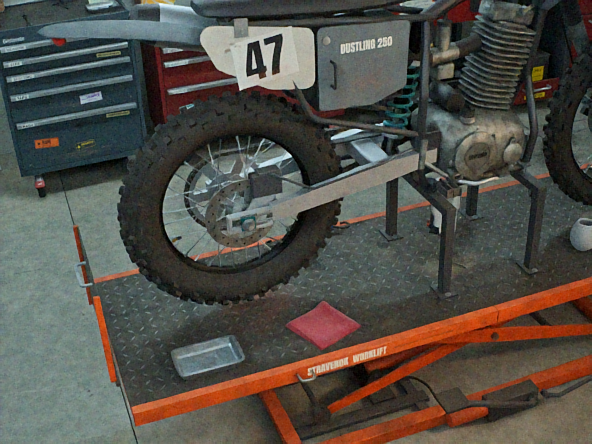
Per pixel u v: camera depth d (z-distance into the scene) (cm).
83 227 406.9
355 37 220.1
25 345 328.7
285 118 230.1
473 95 250.2
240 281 252.3
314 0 212.9
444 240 252.4
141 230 229.5
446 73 244.3
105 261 379.6
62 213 419.8
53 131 416.8
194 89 430.4
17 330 337.4
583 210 303.4
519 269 272.7
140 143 437.0
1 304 353.6
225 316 258.1
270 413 284.5
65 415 293.4
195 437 281.9
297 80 220.1
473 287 265.3
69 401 299.6
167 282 242.0
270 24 210.7
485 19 245.3
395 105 244.1
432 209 288.7
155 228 233.2
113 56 409.4
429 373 304.6
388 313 255.7
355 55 222.7
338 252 286.5
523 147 264.4
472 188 296.3
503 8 240.7
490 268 274.0
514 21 244.2
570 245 283.5
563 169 278.3
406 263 278.9
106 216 415.2
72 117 414.2
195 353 242.2
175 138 221.5
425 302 259.6
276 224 401.3
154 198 227.7
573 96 265.0
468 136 241.8
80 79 409.0
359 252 286.0
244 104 224.8
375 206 412.1
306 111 225.2
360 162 250.4
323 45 217.9
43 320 342.7
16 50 388.4
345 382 302.6
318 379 304.7
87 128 422.5
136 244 233.0
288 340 246.6
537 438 273.6
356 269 277.2
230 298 252.9
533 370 302.9
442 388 297.3
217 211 251.9
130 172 227.1
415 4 446.6
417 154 242.6
